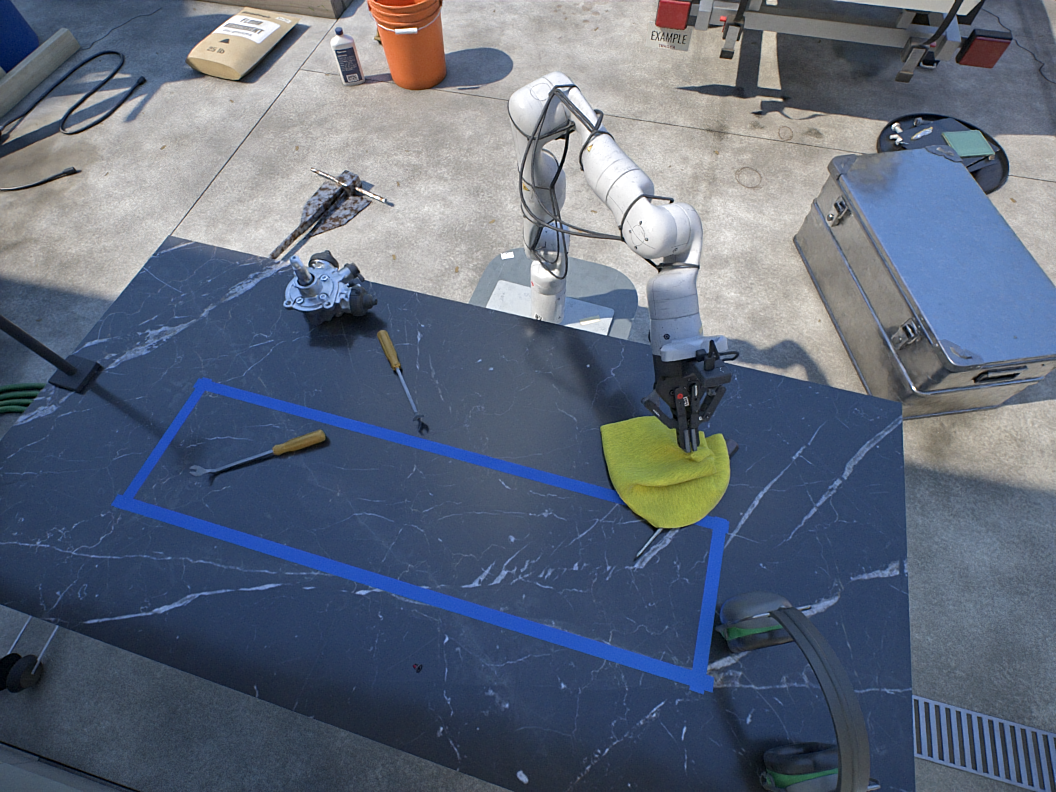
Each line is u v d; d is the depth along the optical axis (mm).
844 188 1749
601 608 793
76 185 2302
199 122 2492
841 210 1771
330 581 818
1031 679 1374
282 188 2274
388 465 905
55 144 2433
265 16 2788
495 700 740
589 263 1661
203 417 953
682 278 760
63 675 1412
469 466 902
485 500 874
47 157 2391
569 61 2674
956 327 1468
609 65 2653
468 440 924
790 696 736
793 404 947
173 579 823
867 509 857
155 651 775
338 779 1297
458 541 843
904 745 708
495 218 2172
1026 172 2251
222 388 981
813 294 1966
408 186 2268
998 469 1640
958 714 1340
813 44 2711
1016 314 1485
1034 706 1346
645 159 2325
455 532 850
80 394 979
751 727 720
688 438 833
